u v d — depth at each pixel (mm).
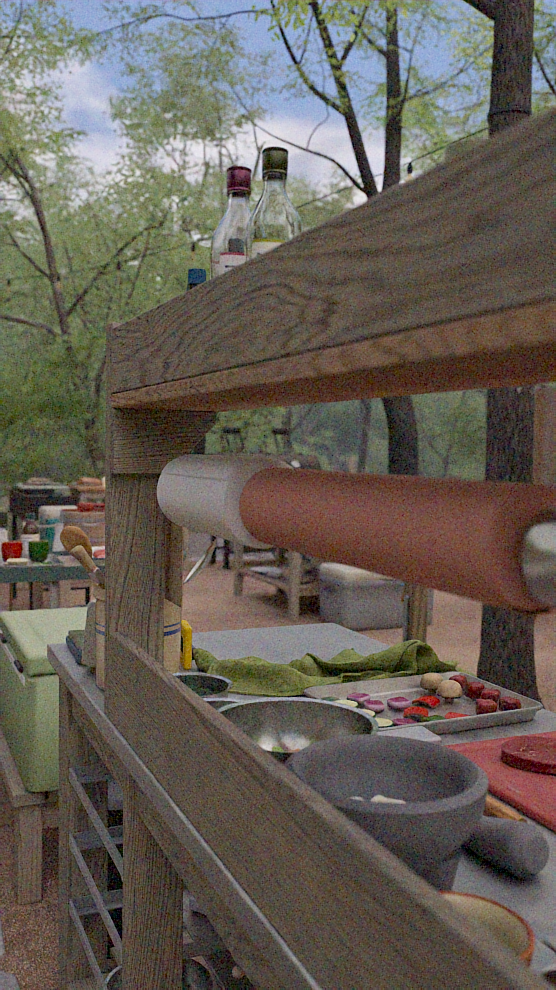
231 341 866
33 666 2454
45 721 2477
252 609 7218
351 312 641
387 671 1595
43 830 3029
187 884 1104
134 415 1336
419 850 772
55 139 11632
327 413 36706
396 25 12563
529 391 4294
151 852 1345
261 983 884
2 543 3463
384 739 944
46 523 6001
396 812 760
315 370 696
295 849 740
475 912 733
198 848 963
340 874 666
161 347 1088
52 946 2331
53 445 11163
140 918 1345
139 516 1369
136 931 1344
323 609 6676
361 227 627
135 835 1333
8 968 2230
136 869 1337
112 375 1327
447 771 897
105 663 1390
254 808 823
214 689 1394
